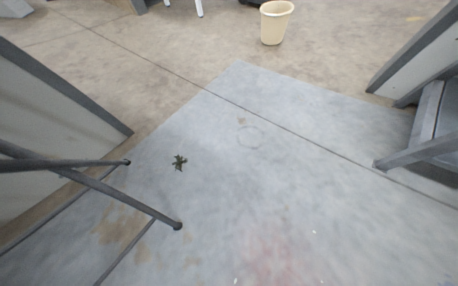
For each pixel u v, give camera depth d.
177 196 0.756
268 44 1.461
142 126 1.025
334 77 1.157
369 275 0.574
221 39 1.616
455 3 0.716
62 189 0.826
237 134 0.935
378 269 0.582
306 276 0.575
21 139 0.649
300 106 1.024
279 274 0.581
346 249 0.609
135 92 1.227
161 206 0.736
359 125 0.909
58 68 1.457
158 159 0.878
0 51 0.533
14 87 0.579
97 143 0.854
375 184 0.729
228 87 1.186
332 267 0.585
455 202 0.686
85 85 1.308
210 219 0.690
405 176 0.743
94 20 2.023
